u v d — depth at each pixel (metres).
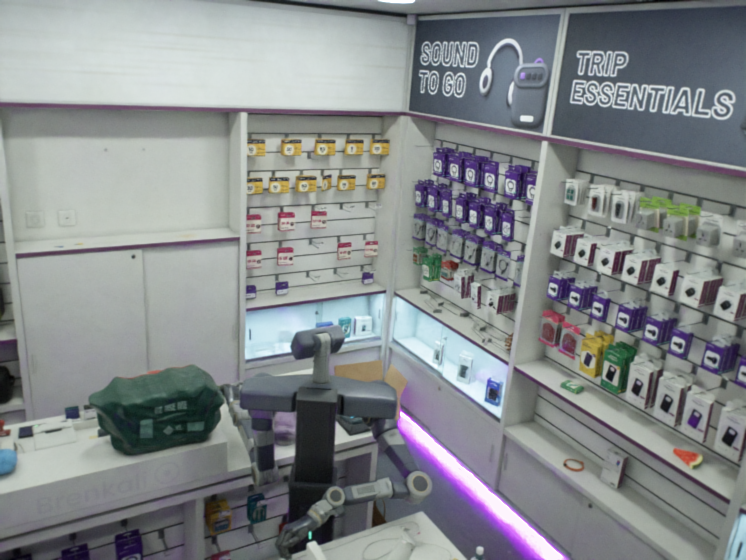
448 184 4.084
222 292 3.836
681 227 2.560
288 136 3.939
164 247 3.580
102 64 3.129
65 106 3.099
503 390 3.811
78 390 3.572
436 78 3.735
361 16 3.696
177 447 2.383
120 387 2.330
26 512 2.141
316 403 2.047
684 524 2.824
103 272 3.439
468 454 3.827
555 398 3.441
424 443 4.252
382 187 4.269
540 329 3.315
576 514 3.128
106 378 3.629
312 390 2.105
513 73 3.178
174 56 3.278
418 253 4.244
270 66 3.535
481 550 1.888
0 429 2.608
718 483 2.487
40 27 2.957
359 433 2.798
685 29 2.371
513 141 3.527
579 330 3.078
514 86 3.181
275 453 2.621
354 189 4.168
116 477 2.262
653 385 2.777
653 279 2.673
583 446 3.303
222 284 3.820
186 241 3.604
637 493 3.019
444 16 3.600
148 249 3.540
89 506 2.246
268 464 2.381
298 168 4.039
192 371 2.461
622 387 2.921
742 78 2.208
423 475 2.174
